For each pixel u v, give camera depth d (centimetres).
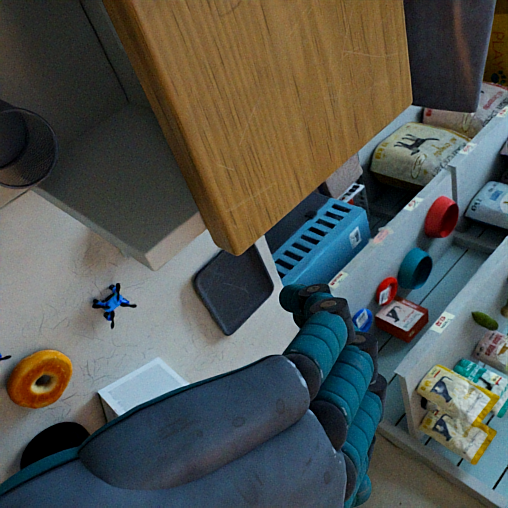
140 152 56.4
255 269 95.7
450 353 140.6
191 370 94.1
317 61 42.8
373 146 217.3
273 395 13.6
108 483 11.6
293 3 39.0
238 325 96.8
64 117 63.3
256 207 43.8
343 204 182.8
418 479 142.5
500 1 242.9
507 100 217.8
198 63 35.3
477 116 214.5
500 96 219.1
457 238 196.7
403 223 167.8
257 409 13.3
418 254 175.5
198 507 12.3
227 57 36.7
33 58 58.7
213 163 39.1
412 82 143.6
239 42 36.9
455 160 181.6
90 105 65.0
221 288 91.4
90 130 65.5
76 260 71.0
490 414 147.4
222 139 38.9
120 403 78.5
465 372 142.5
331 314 17.2
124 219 47.1
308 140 45.3
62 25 59.6
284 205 46.1
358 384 17.2
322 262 170.8
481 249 191.2
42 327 71.0
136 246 43.3
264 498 13.2
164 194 48.2
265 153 42.4
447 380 129.7
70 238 69.3
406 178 205.9
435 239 187.2
